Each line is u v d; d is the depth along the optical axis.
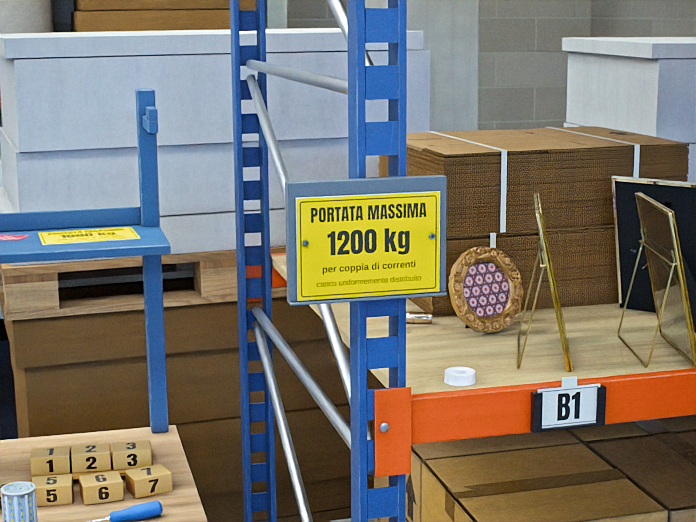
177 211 3.273
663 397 1.794
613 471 2.183
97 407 3.289
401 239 1.610
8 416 4.653
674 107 3.731
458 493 2.092
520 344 1.959
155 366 2.674
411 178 1.599
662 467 2.202
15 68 3.037
